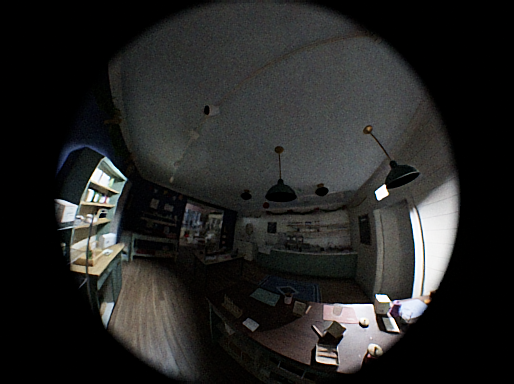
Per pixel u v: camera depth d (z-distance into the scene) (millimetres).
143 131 552
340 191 1855
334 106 418
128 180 962
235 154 1181
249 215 5082
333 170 1215
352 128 519
